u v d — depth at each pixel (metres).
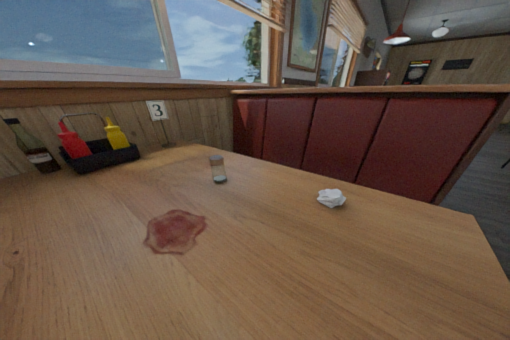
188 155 0.664
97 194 0.411
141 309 0.186
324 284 0.208
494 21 4.016
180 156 0.655
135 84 0.672
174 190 0.422
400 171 0.677
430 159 0.608
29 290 0.205
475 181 1.753
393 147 0.664
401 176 0.681
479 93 0.522
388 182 0.717
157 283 0.213
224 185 0.441
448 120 0.547
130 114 0.717
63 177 0.502
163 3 0.723
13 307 0.187
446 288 0.199
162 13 0.734
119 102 0.674
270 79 1.456
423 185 0.647
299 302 0.191
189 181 0.465
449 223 0.299
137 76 0.744
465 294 0.192
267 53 1.333
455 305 0.183
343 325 0.170
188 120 0.936
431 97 0.579
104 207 0.362
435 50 5.701
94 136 0.651
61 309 0.186
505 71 5.025
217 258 0.245
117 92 0.649
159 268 0.232
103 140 0.580
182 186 0.440
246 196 0.392
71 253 0.255
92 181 0.475
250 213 0.336
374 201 0.365
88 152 0.519
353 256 0.244
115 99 0.652
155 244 0.270
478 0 3.096
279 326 0.171
